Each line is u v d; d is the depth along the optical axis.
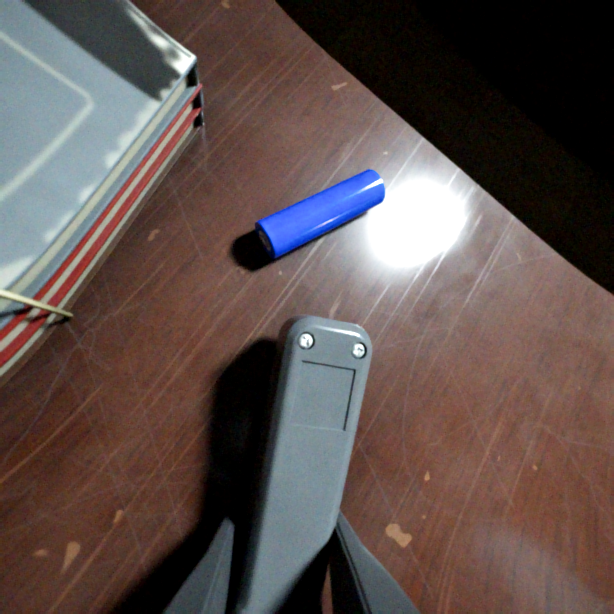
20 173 0.103
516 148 1.422
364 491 0.154
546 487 0.179
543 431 0.184
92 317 0.136
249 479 0.142
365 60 1.288
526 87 1.351
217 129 0.162
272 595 0.113
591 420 0.192
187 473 0.136
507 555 0.167
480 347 0.182
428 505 0.161
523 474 0.177
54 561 0.125
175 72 0.120
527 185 1.408
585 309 0.205
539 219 1.397
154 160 0.137
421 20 1.383
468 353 0.179
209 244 0.152
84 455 0.129
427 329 0.175
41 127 0.107
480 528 0.166
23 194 0.102
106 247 0.139
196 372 0.143
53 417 0.128
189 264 0.149
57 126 0.108
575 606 0.171
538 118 1.473
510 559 0.167
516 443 0.178
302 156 0.171
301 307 0.159
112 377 0.135
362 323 0.166
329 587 0.144
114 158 0.110
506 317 0.189
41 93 0.108
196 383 0.142
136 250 0.144
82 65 0.112
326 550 0.118
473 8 1.272
